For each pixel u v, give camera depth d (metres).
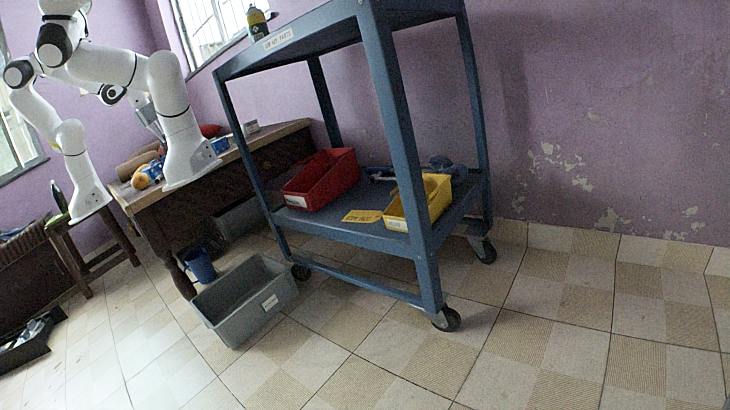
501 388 0.567
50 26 0.400
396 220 0.672
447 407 0.566
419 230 0.572
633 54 0.510
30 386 0.733
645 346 0.505
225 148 1.126
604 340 0.570
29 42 1.215
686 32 0.399
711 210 0.516
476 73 0.719
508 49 0.704
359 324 0.857
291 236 1.466
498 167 0.902
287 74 1.267
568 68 0.632
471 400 0.564
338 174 0.960
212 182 1.017
